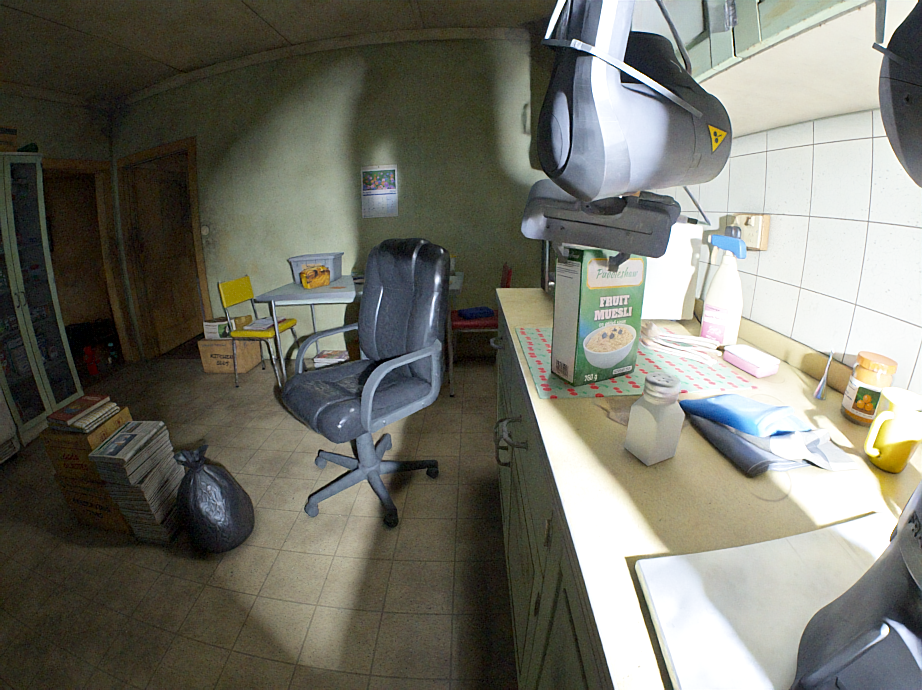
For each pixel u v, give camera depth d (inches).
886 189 15.86
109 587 34.66
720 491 13.44
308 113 101.77
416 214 114.59
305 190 110.14
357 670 33.11
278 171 107.40
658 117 9.58
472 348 129.83
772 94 18.65
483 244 118.46
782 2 10.52
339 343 127.67
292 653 33.79
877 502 10.88
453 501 62.69
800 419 18.21
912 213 14.22
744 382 23.31
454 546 52.90
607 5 7.31
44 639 22.54
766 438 15.31
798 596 7.79
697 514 12.38
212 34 72.01
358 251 117.64
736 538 10.95
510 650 36.66
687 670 6.61
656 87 8.92
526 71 100.39
